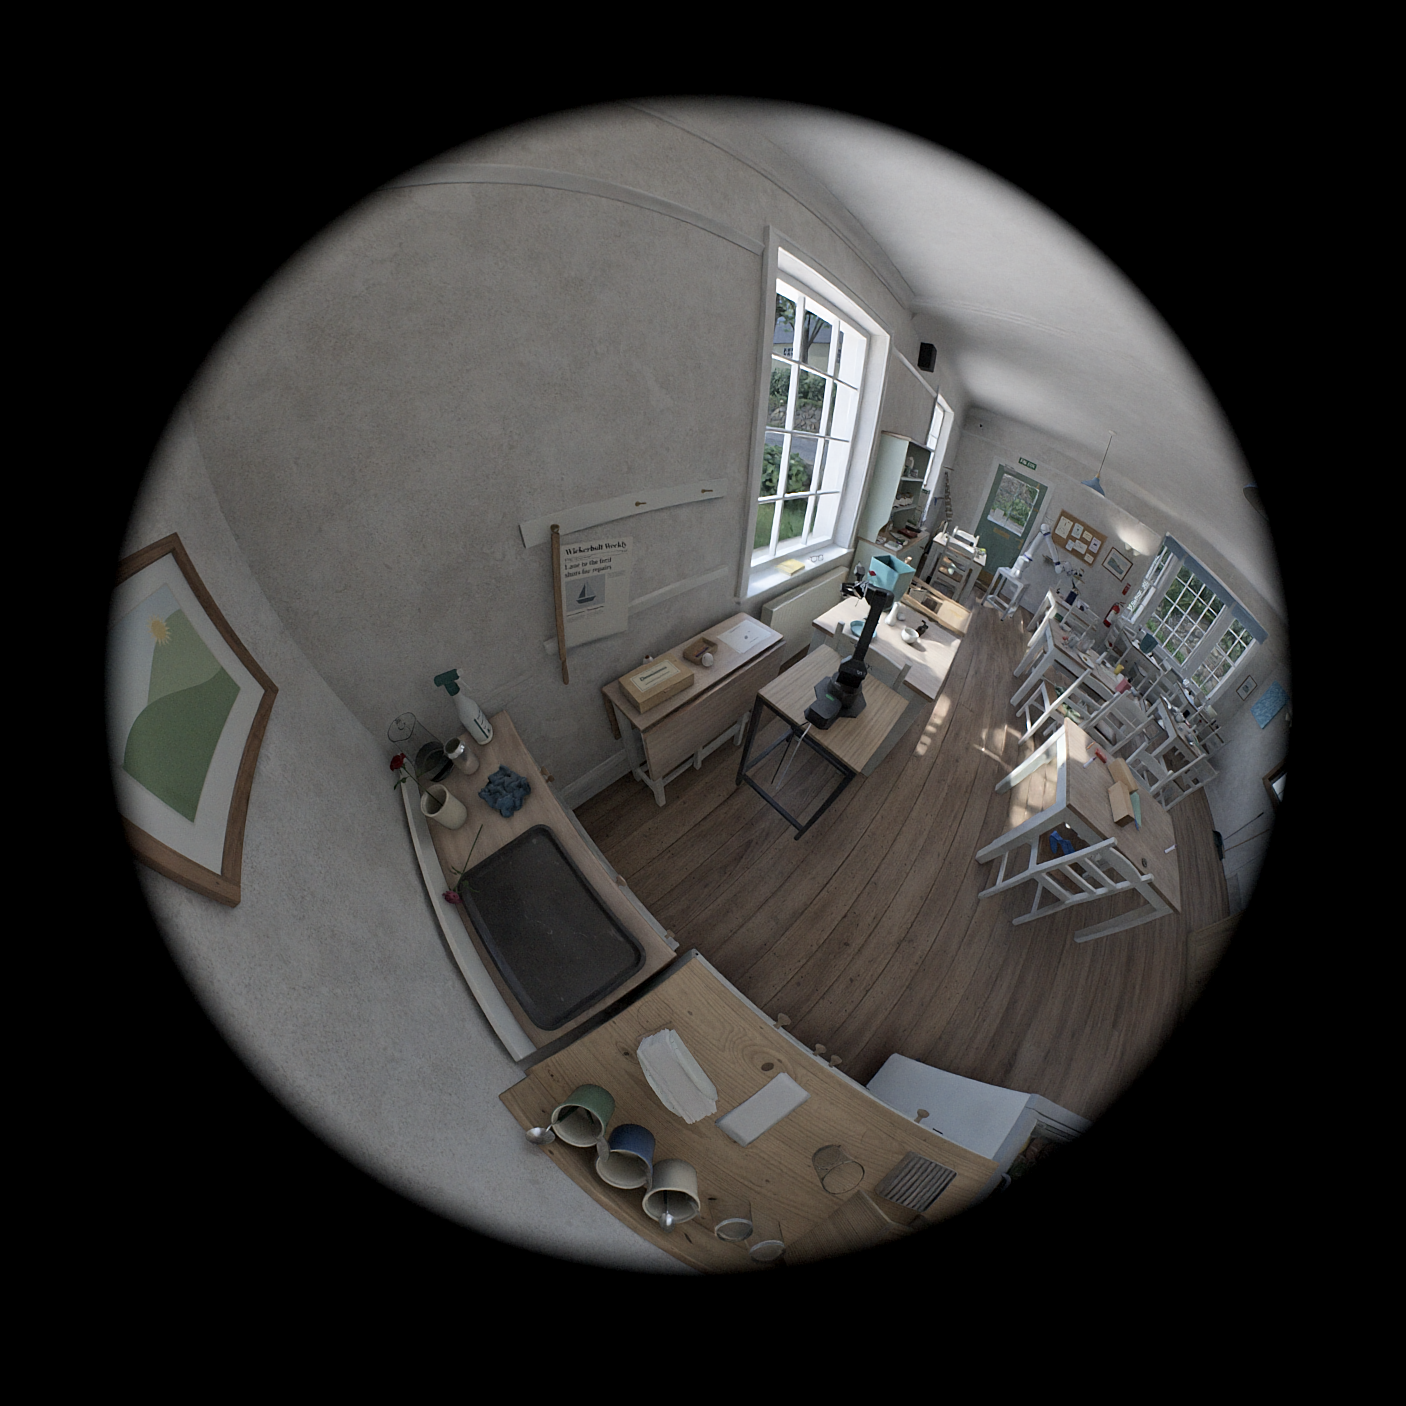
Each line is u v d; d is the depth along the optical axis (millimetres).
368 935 253
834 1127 205
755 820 1583
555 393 544
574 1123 199
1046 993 612
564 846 677
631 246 329
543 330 411
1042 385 1024
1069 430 1466
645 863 1412
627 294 438
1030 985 691
